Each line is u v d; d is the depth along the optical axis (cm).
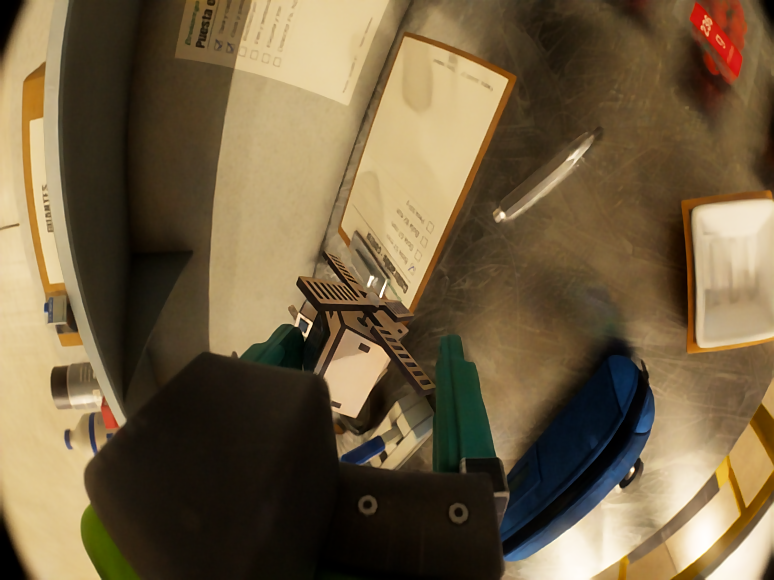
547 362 25.0
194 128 28.2
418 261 37.1
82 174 9.5
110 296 18.0
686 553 37.8
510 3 24.2
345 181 50.0
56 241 7.4
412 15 35.7
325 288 11.4
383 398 44.5
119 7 8.4
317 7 29.1
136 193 26.0
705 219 10.0
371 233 44.3
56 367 17.0
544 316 25.2
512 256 27.7
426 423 34.4
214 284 44.6
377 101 42.6
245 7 23.5
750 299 6.9
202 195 34.4
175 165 28.8
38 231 7.2
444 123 32.7
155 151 25.5
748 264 7.0
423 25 34.3
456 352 11.2
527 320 26.7
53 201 6.3
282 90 33.8
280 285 56.2
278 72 31.8
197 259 39.4
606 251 20.1
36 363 16.7
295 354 13.5
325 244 56.2
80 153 8.6
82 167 9.3
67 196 7.5
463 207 32.0
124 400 19.1
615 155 18.6
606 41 17.0
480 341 31.0
